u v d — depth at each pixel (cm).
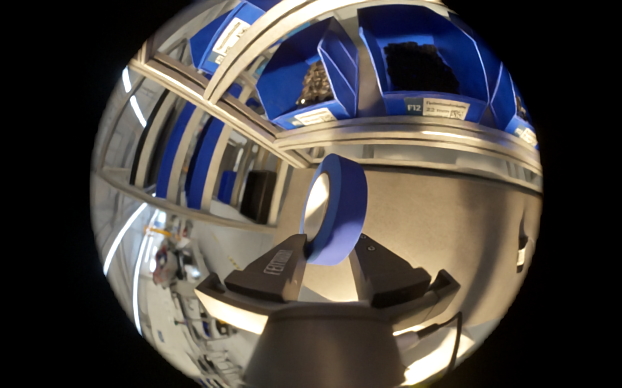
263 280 5.9
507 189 8.1
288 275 7.3
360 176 11.4
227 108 19.0
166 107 28.8
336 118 20.9
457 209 16.1
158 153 43.6
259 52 7.9
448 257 14.7
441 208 18.1
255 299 5.2
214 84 11.9
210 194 56.6
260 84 20.0
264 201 90.2
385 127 15.7
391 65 15.4
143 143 25.2
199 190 55.0
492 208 10.8
